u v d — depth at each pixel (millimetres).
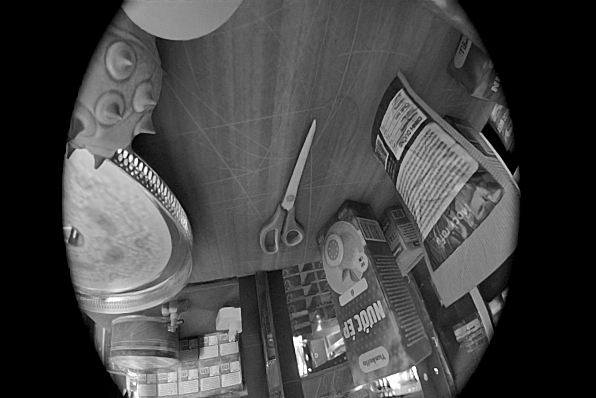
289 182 253
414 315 244
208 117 181
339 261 309
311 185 277
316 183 276
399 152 188
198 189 233
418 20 163
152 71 96
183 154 199
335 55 172
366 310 255
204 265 346
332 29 157
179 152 196
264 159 228
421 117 168
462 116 257
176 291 276
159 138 181
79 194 158
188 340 625
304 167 251
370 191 320
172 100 163
